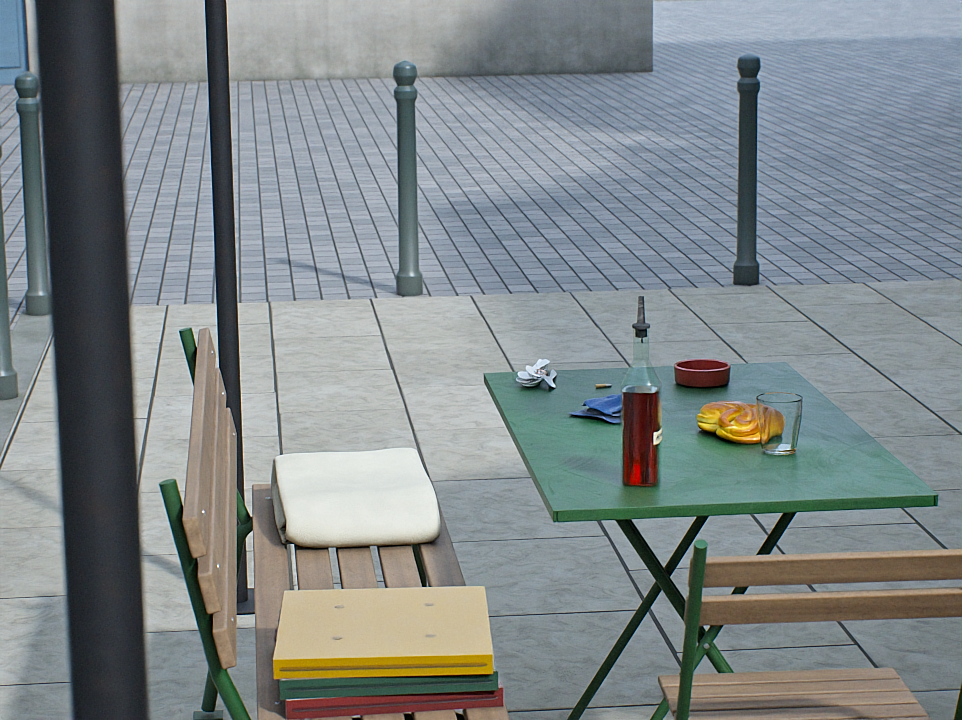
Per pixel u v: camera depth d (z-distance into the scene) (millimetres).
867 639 5008
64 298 1334
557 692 4708
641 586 5404
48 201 1328
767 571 2968
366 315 8840
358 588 3929
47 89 1311
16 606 5323
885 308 8832
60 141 1313
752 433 3831
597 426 3975
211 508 3535
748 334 8367
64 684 4798
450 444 6792
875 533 5816
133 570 1377
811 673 3445
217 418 4138
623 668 4846
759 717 3268
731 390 4238
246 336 8465
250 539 5842
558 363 7920
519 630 5099
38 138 8814
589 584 5428
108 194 1325
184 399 7436
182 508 3304
